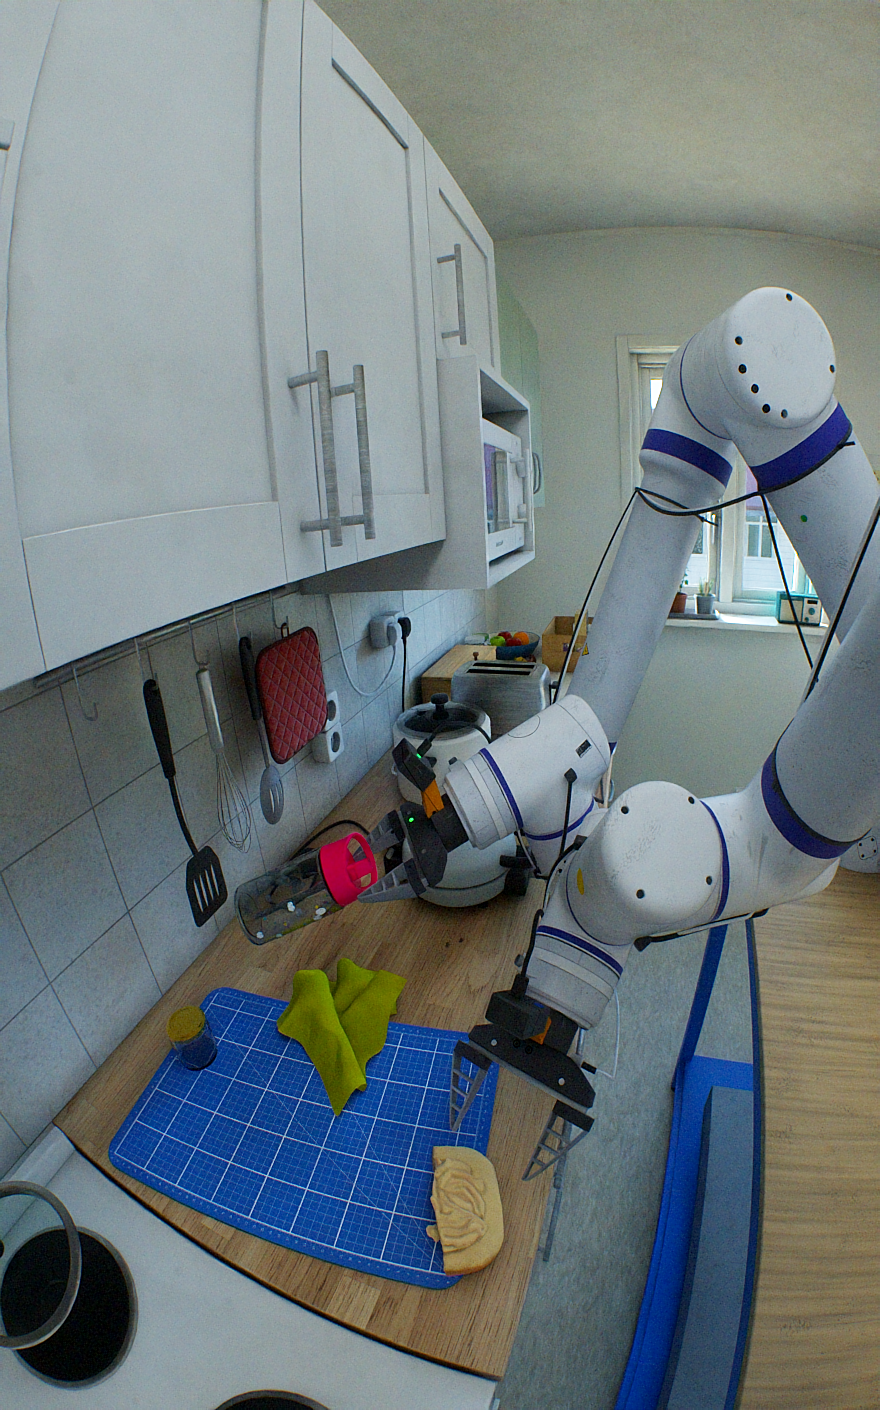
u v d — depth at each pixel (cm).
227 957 77.8
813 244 155.5
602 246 188.8
